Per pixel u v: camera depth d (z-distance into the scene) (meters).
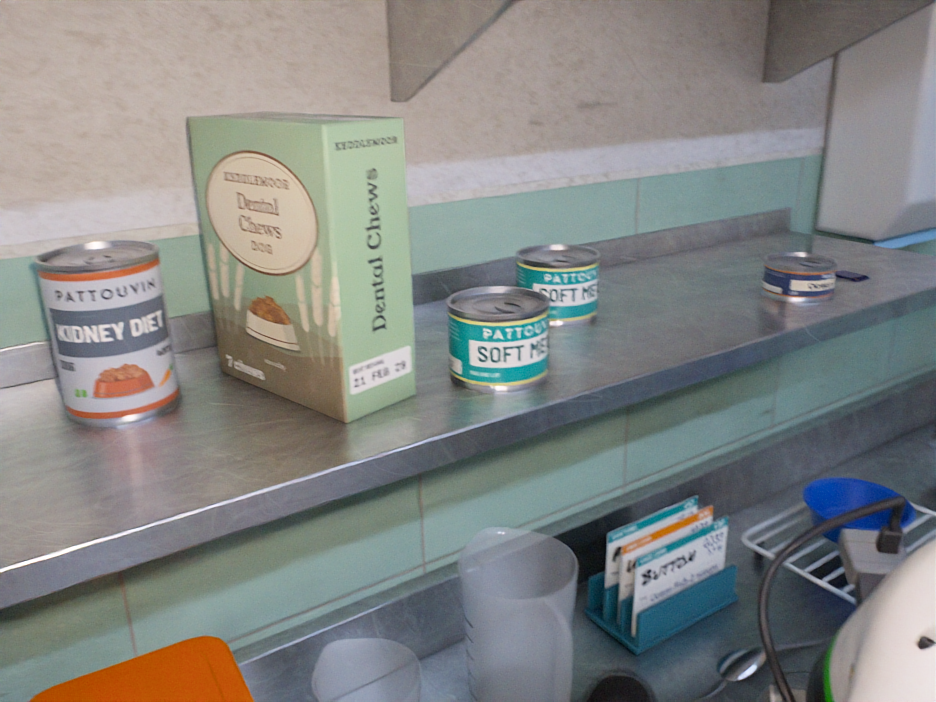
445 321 0.735
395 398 0.560
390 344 0.545
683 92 0.914
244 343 0.590
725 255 0.954
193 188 0.645
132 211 0.624
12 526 0.421
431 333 0.704
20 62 0.558
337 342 0.513
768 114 1.005
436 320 0.739
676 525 0.942
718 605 0.961
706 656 0.891
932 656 0.314
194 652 0.663
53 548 0.401
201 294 0.672
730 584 0.964
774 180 1.047
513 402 0.559
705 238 0.994
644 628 0.890
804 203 1.096
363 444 0.503
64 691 0.626
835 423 1.254
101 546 0.409
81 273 0.501
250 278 0.560
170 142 0.626
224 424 0.534
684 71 0.906
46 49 0.564
